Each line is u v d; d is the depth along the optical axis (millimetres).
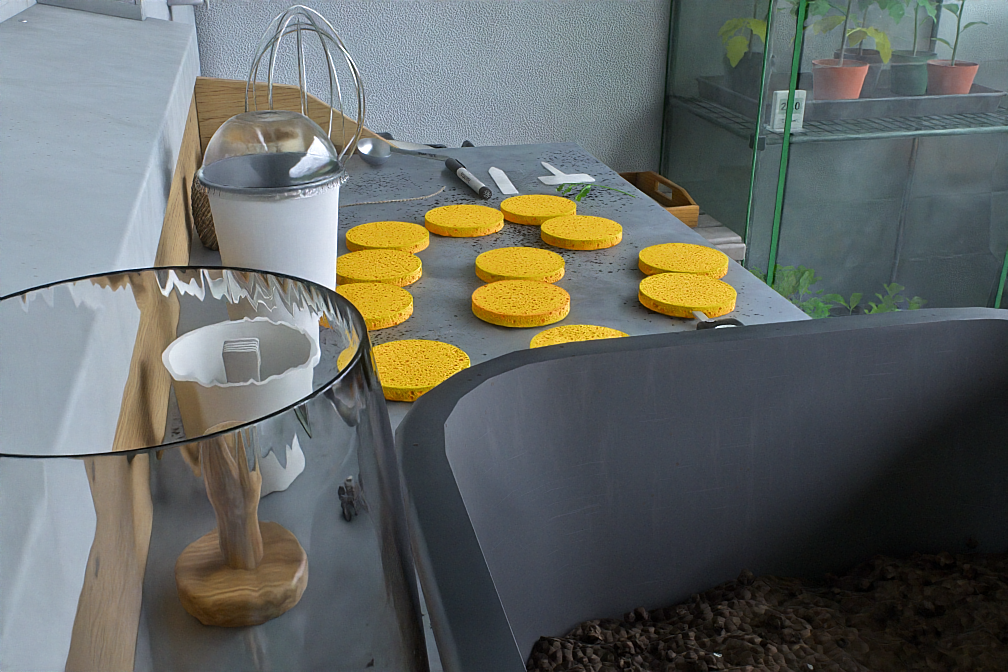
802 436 404
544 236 935
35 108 604
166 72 803
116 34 932
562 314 765
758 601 393
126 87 716
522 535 374
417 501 284
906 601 388
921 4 1977
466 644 230
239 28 2080
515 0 2187
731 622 382
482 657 226
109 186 488
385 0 2125
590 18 2240
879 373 405
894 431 413
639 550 399
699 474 397
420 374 654
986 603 380
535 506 376
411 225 948
